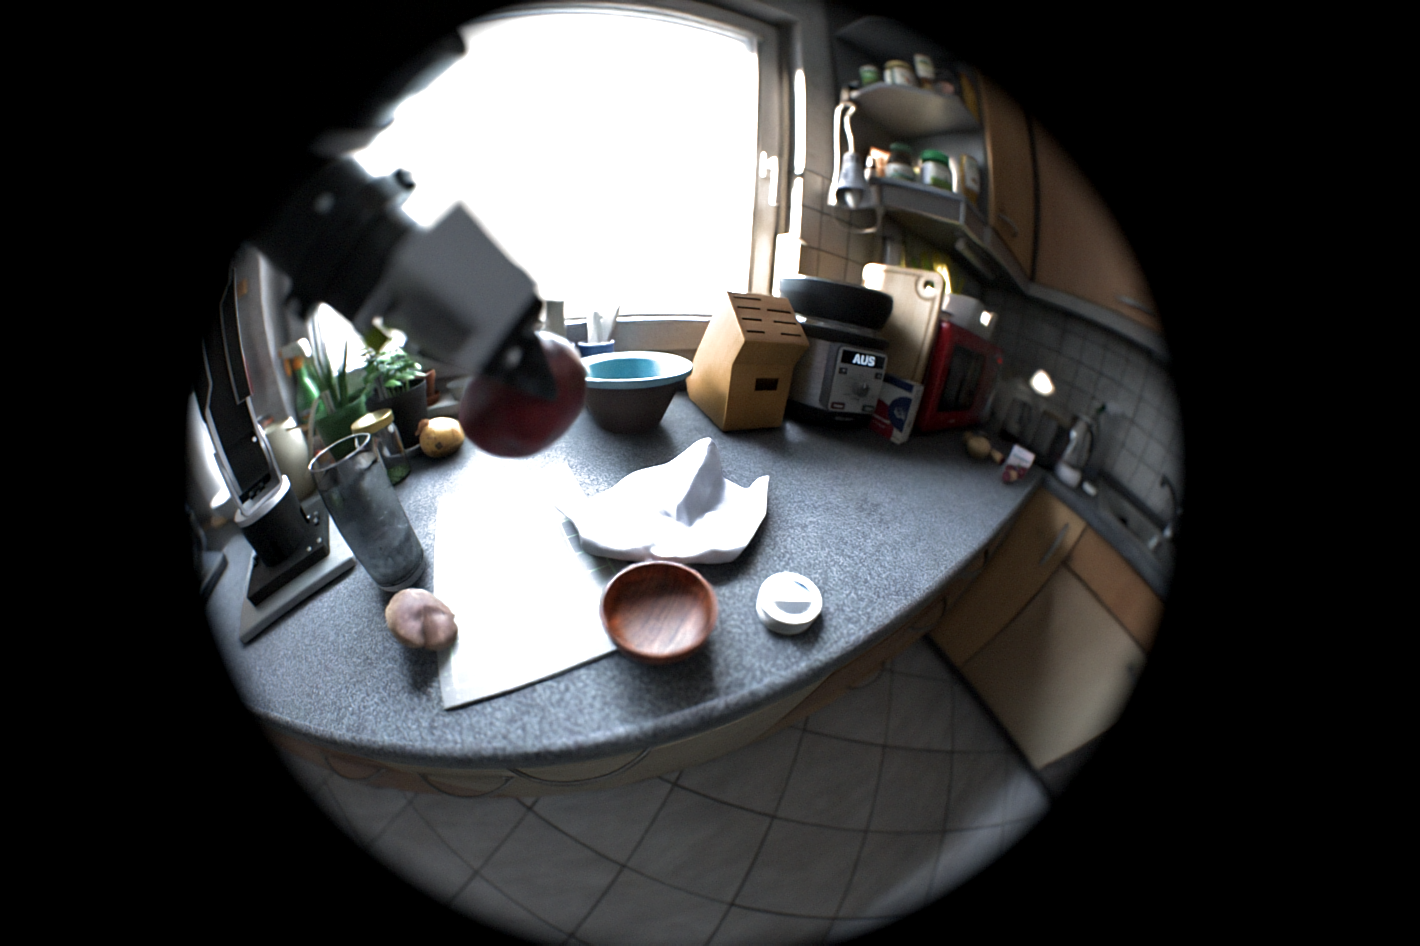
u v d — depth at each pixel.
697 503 0.321
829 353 0.466
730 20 0.200
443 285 0.051
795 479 0.399
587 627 0.208
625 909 0.232
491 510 0.311
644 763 0.318
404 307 0.056
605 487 0.367
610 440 0.471
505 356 0.090
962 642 0.733
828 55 0.257
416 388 0.376
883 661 0.624
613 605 0.212
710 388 0.518
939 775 0.469
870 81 0.249
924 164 0.324
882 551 0.285
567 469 0.391
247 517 0.104
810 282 0.432
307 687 0.086
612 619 0.203
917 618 0.426
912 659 0.892
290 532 0.160
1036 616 0.477
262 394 0.259
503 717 0.139
